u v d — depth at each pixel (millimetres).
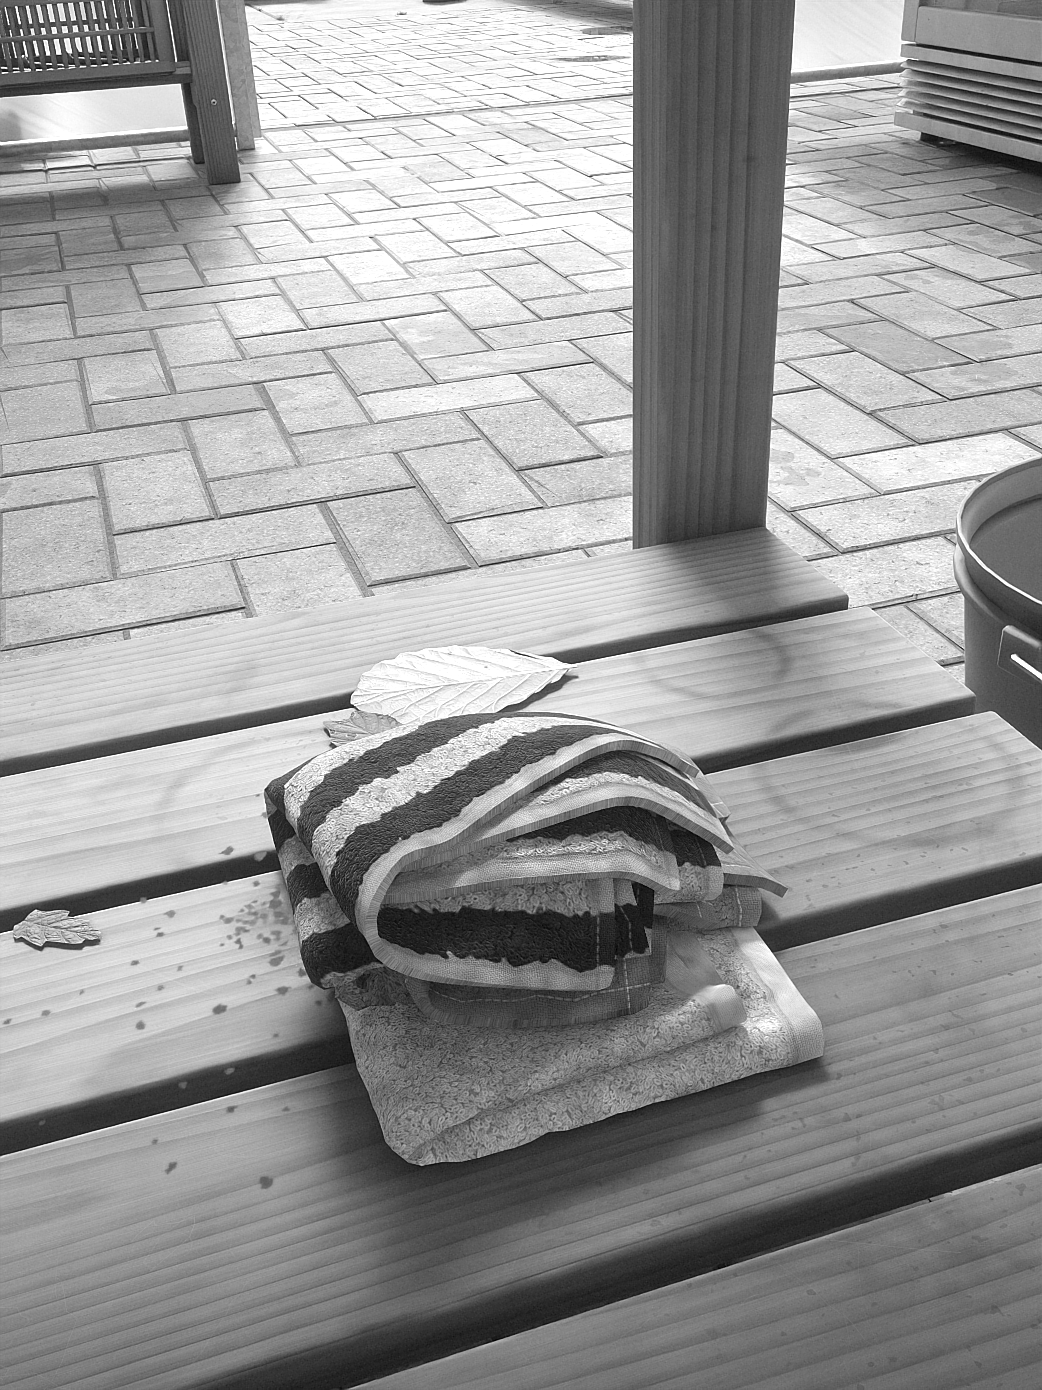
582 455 1565
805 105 3646
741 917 482
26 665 690
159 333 2068
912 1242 383
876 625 688
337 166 3188
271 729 628
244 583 1318
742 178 700
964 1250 380
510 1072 413
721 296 727
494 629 702
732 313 733
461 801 438
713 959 472
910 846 535
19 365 1960
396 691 650
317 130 3647
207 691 661
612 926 423
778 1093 431
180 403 1784
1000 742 594
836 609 720
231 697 655
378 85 4370
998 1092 428
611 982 436
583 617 709
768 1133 418
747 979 463
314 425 1695
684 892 453
